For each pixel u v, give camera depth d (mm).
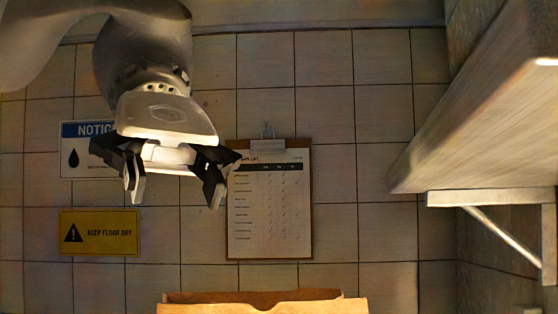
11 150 1880
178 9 826
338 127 1797
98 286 1817
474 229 1471
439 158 488
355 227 1767
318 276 1764
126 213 1826
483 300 1363
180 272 1802
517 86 239
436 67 1788
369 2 1823
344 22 1823
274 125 1814
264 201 1778
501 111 292
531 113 297
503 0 1116
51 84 1888
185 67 802
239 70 1838
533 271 981
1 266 1850
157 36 806
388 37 1808
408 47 1800
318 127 1802
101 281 1817
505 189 861
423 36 1799
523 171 616
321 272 1764
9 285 1842
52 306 1823
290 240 1761
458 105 346
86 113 1868
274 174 1782
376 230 1761
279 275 1773
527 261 1017
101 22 1892
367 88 1800
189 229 1808
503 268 1184
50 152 1871
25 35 776
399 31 1807
